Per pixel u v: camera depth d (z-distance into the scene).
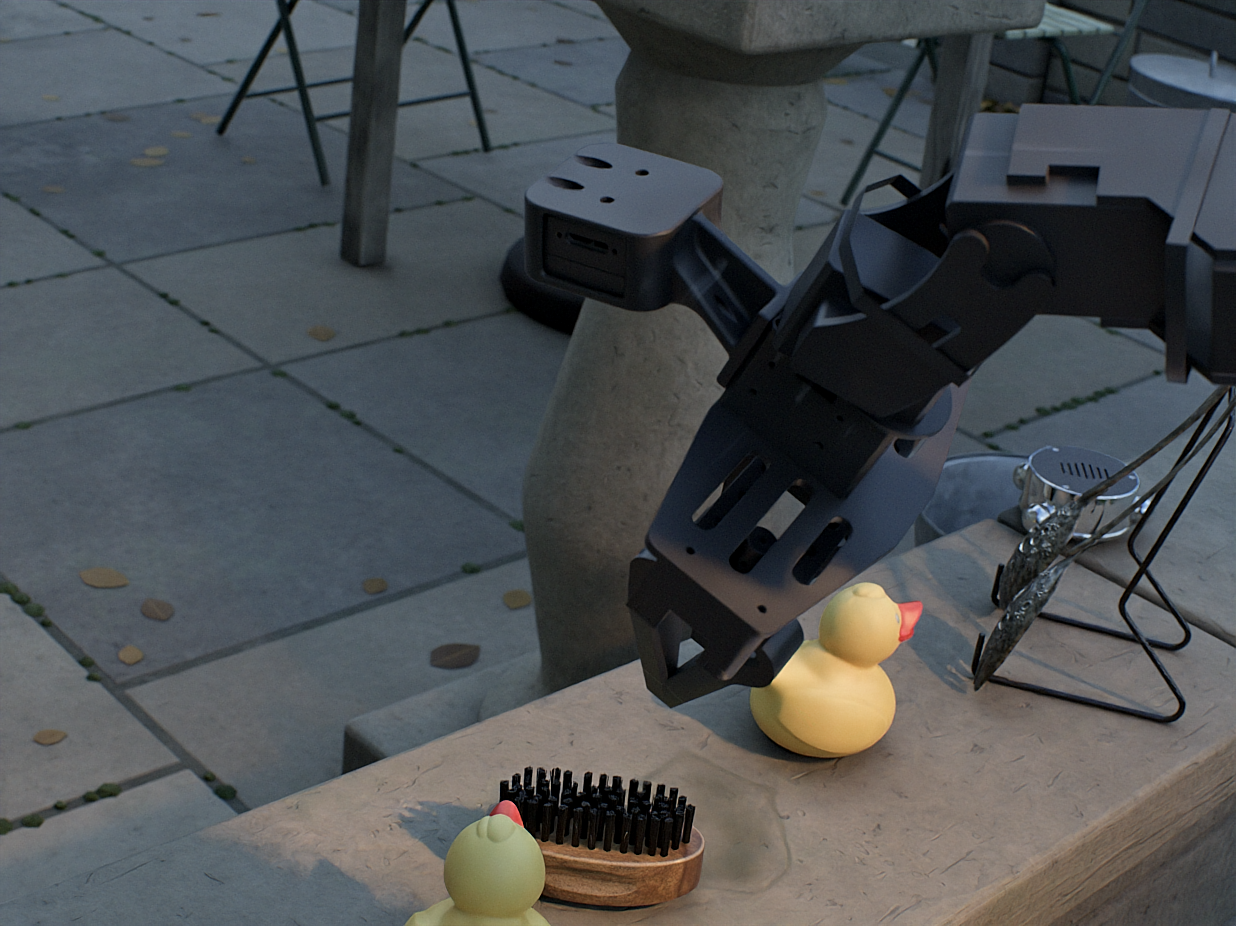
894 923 0.871
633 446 1.539
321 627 2.104
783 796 0.954
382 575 2.221
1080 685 1.081
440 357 2.798
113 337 2.731
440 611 2.165
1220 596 1.198
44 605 2.070
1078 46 4.383
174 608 2.100
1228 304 0.436
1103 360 3.118
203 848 0.861
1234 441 1.429
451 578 2.237
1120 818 0.975
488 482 2.462
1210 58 4.137
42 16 4.351
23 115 3.641
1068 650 1.116
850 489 0.548
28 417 2.472
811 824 0.935
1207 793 1.056
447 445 2.543
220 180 3.399
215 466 2.413
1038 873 0.927
